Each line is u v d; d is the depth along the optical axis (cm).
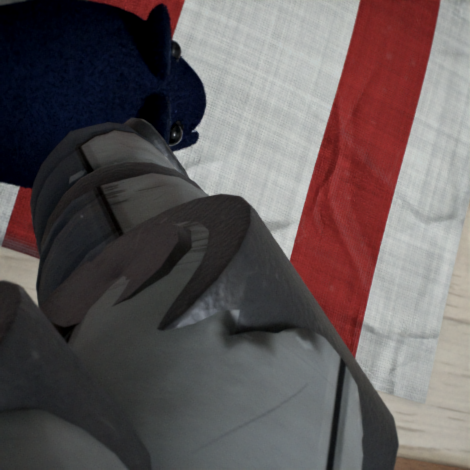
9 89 19.0
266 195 24.6
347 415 6.7
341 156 25.3
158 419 5.7
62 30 19.5
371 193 25.5
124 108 20.1
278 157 24.7
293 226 24.8
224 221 7.2
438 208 26.1
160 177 9.7
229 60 24.4
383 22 25.7
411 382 25.8
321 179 25.1
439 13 26.2
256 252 6.9
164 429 5.7
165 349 6.3
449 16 26.3
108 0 23.4
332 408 6.6
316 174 25.1
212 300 6.5
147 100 20.6
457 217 26.3
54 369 5.0
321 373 6.7
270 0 24.8
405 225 25.8
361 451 7.0
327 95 25.2
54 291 8.1
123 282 7.1
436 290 26.1
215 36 24.3
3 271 22.7
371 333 25.4
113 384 6.0
